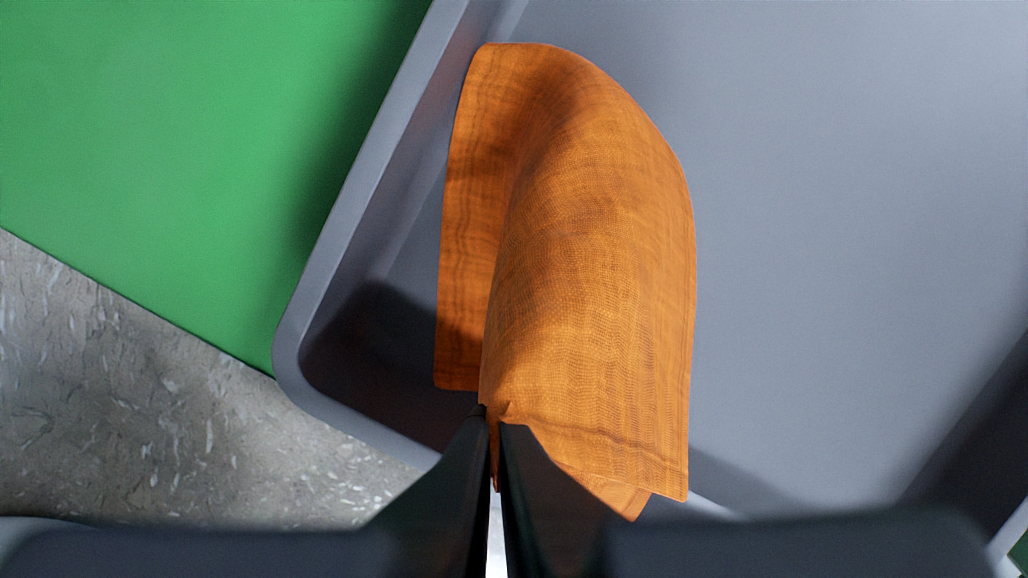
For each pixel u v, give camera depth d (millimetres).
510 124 241
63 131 260
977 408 269
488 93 241
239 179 262
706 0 236
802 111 244
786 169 250
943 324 262
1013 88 238
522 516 90
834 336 265
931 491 276
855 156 247
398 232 260
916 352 265
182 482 296
